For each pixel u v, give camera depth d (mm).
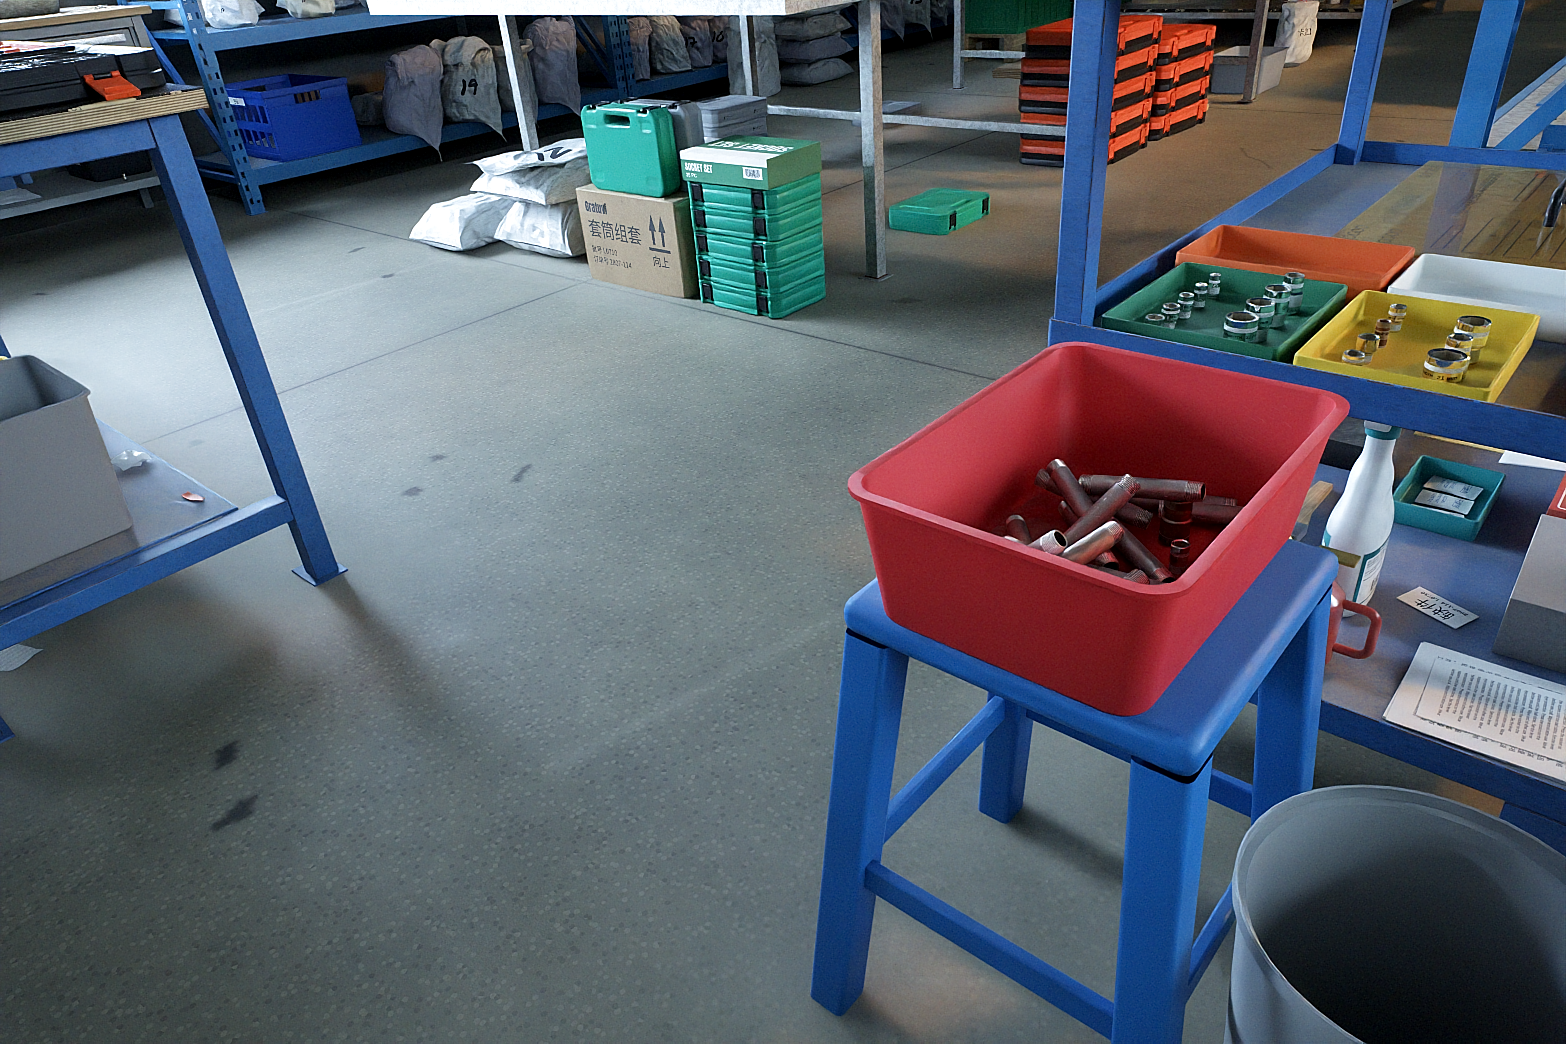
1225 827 1141
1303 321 1045
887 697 791
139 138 1339
